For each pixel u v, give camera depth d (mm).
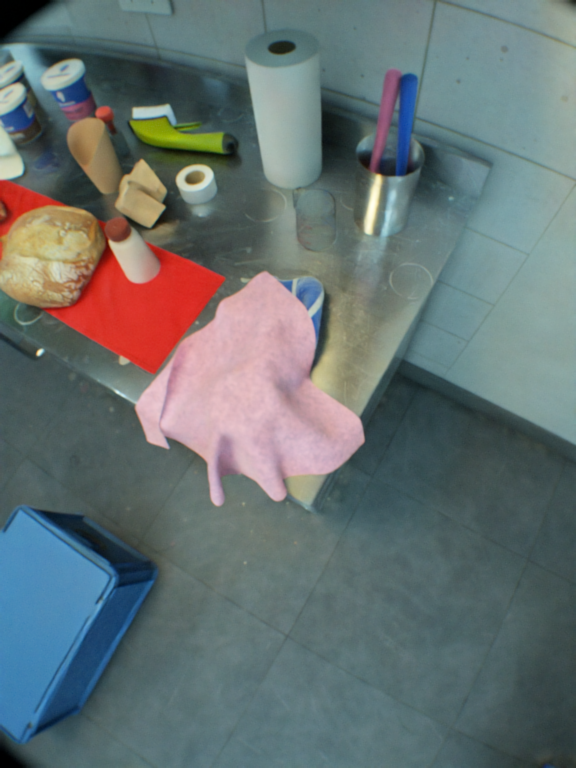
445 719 1181
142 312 666
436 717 1185
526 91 548
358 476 1454
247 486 1455
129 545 1397
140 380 626
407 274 675
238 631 1295
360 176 612
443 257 685
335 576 1345
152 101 861
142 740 1179
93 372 633
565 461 1445
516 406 1363
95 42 850
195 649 1278
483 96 590
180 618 1312
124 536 1407
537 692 1192
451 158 685
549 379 1137
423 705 1199
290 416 515
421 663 1243
